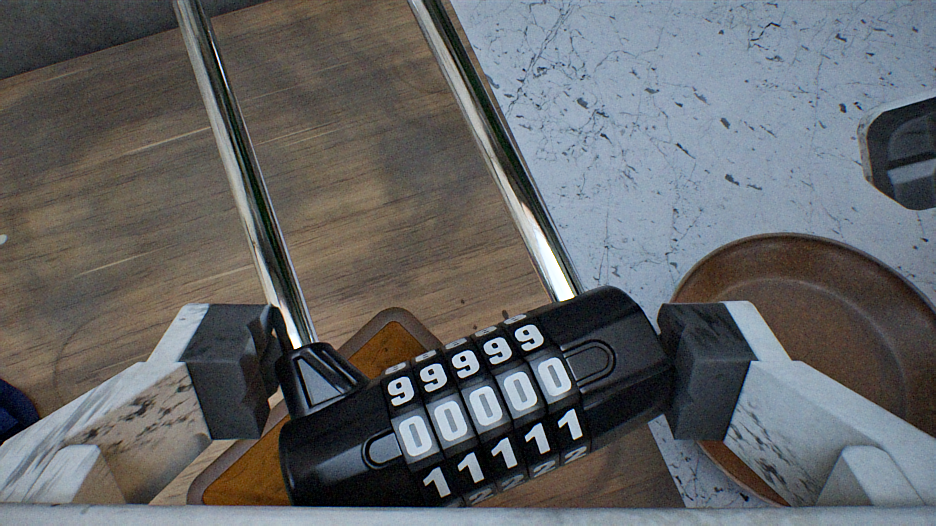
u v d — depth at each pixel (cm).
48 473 7.2
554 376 8.8
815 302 32.7
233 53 45.9
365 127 41.6
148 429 8.8
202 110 43.5
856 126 38.2
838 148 37.6
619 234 36.1
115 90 45.2
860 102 39.1
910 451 7.2
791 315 32.5
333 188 39.4
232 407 9.6
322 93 43.3
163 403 8.9
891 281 31.2
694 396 9.3
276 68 44.8
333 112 42.4
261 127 42.3
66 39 46.8
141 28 48.0
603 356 9.1
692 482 29.5
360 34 45.7
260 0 49.2
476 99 11.8
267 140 41.7
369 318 35.0
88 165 42.1
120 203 40.3
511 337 9.7
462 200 38.2
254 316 10.0
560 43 43.5
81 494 7.1
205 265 37.6
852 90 39.5
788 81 40.3
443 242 36.9
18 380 35.0
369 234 37.6
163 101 44.3
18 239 39.6
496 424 8.7
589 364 9.1
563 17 44.7
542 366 8.9
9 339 36.3
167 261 37.9
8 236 39.8
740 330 9.5
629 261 35.2
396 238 37.3
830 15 42.7
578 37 43.6
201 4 12.9
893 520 5.7
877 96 39.2
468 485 9.1
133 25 47.6
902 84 39.5
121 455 8.5
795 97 39.6
